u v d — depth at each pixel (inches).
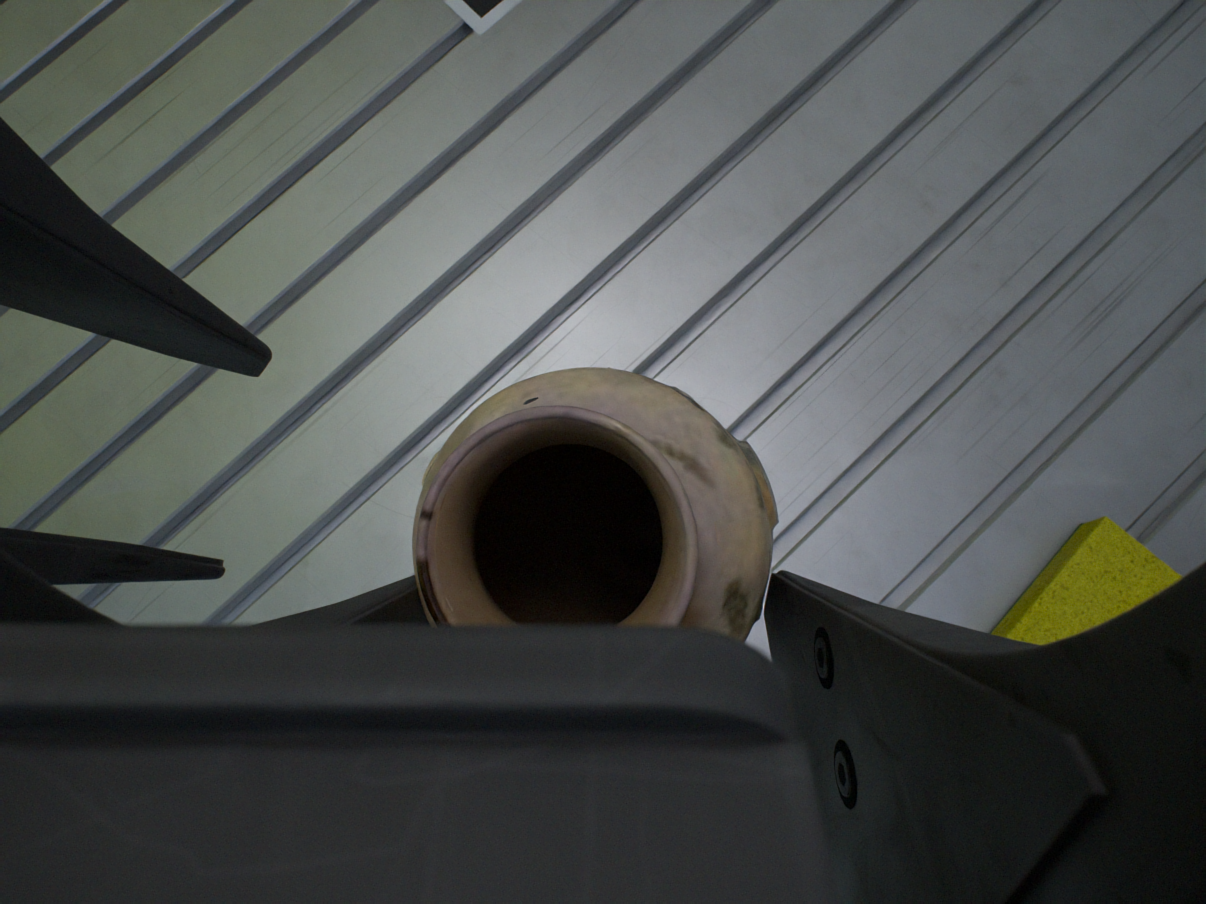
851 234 17.12
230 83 18.86
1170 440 15.84
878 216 17.16
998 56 18.22
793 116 17.75
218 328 5.06
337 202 18.07
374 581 16.32
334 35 19.33
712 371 16.72
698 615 4.45
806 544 15.90
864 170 17.89
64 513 17.04
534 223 17.65
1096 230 16.84
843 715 4.20
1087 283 16.57
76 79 19.16
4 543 3.89
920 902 3.33
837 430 16.31
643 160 17.78
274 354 17.44
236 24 19.17
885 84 17.75
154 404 17.44
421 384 17.09
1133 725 2.07
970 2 18.01
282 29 19.06
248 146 18.50
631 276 17.26
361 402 17.10
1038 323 16.47
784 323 16.83
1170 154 17.00
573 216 17.62
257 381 17.35
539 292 17.32
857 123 17.61
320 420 17.08
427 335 17.30
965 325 16.56
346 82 18.66
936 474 16.01
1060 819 2.33
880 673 3.66
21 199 3.87
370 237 17.86
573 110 18.13
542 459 7.24
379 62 18.71
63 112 19.00
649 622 4.04
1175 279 16.47
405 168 18.12
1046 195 17.00
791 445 16.31
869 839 3.89
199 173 18.44
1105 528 14.67
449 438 4.95
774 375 16.62
